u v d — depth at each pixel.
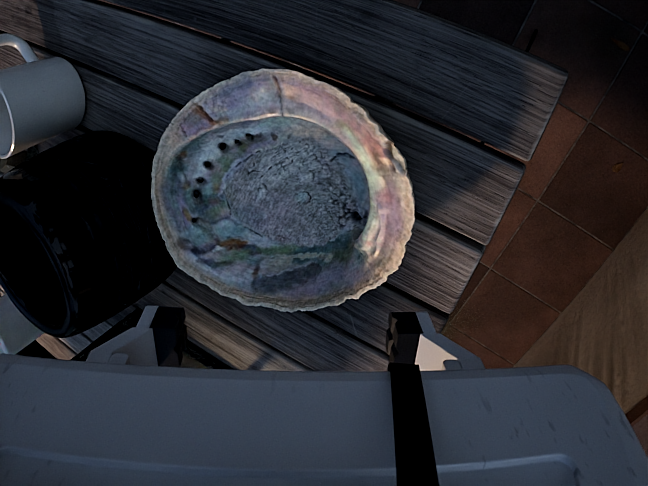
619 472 0.105
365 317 0.370
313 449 0.114
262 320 0.424
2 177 0.322
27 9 0.390
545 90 0.243
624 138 0.848
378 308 0.361
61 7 0.370
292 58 0.302
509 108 0.257
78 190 0.327
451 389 0.135
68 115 0.390
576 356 0.844
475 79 0.258
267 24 0.298
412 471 0.098
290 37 0.295
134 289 0.372
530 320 1.118
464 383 0.138
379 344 0.376
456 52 0.256
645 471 0.105
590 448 0.114
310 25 0.286
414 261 0.329
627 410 0.562
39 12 0.384
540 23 0.828
